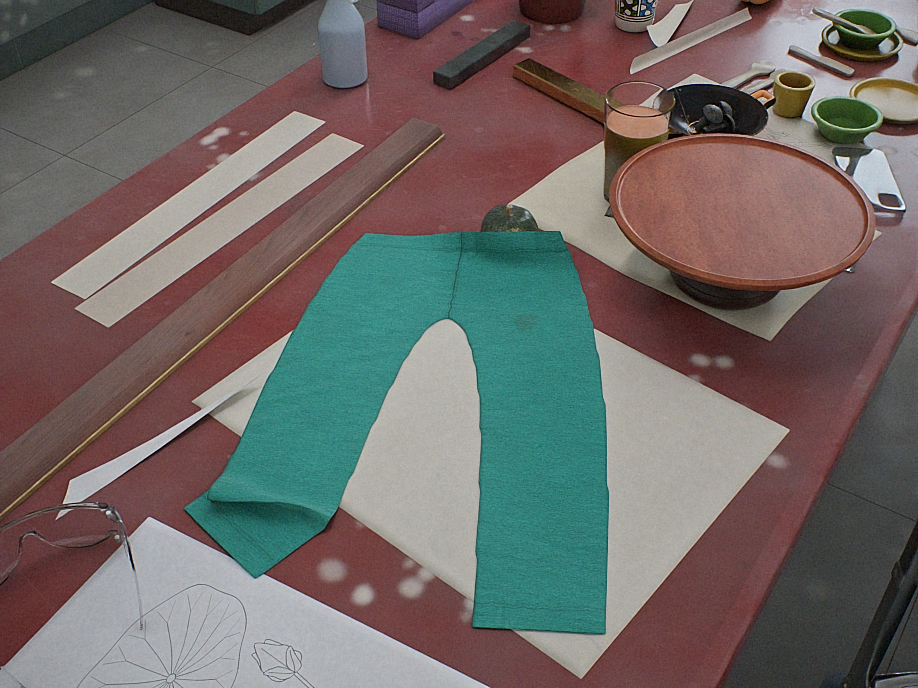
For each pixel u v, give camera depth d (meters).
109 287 1.325
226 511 1.064
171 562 1.023
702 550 1.028
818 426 1.145
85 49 3.476
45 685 0.929
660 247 1.188
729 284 1.140
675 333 1.256
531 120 1.607
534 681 0.928
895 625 1.460
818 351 1.231
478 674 0.934
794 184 1.276
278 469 1.104
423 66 1.731
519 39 1.777
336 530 1.049
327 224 1.398
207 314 1.262
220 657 0.948
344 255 1.366
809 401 1.173
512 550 1.027
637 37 1.799
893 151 1.537
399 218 1.427
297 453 1.120
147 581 1.007
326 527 1.052
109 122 3.143
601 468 1.102
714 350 1.234
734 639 0.957
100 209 1.448
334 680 0.930
